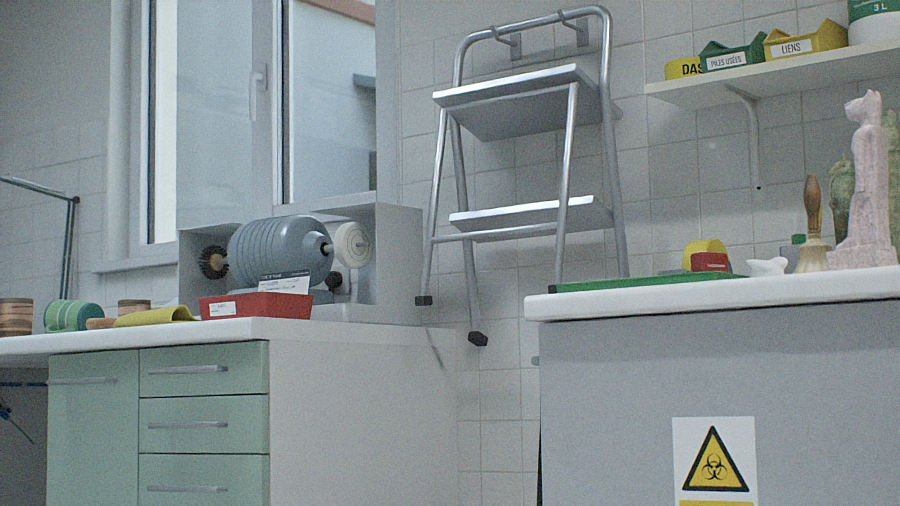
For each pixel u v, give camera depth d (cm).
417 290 282.5
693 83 239.7
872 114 181.7
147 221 374.0
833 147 241.4
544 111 271.7
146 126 376.7
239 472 244.6
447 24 300.5
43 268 384.9
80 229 375.8
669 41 264.1
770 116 249.5
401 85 303.6
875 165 180.2
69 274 377.2
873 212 180.0
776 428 184.6
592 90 260.5
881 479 175.0
